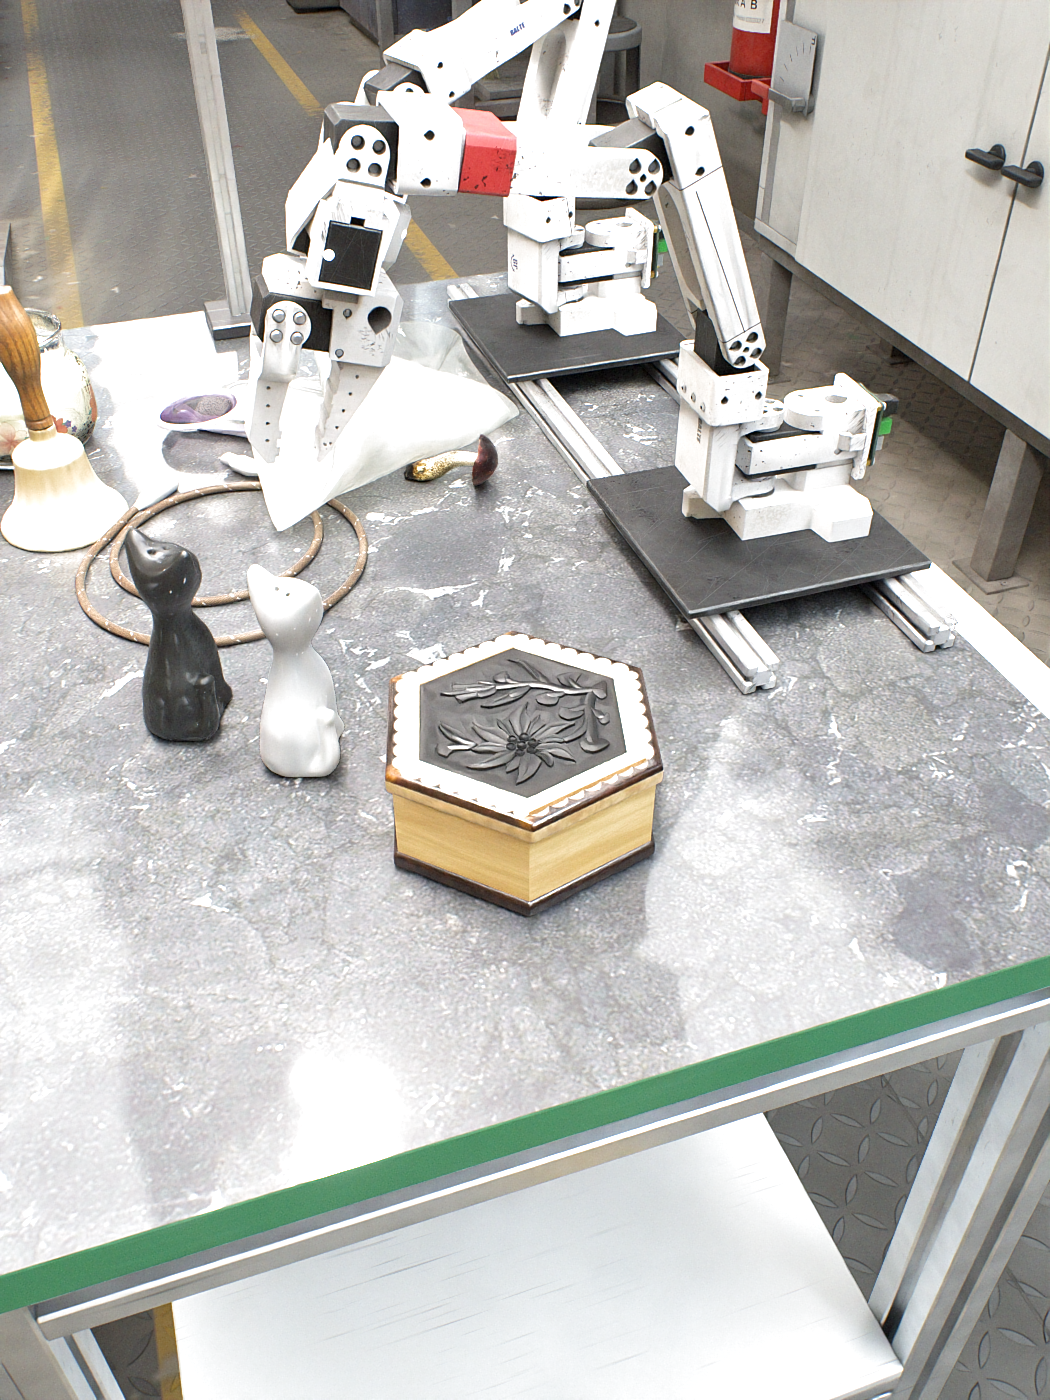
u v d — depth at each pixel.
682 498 0.790
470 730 0.568
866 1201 1.201
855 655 0.704
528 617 0.736
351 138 0.542
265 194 3.618
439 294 1.129
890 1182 1.216
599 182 0.585
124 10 5.731
